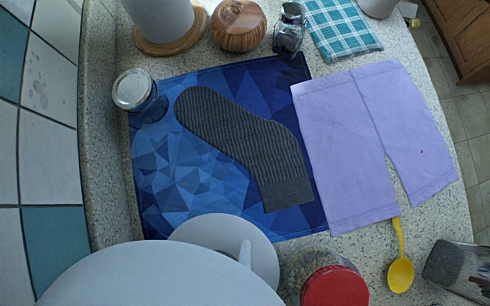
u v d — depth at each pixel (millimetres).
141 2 311
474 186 1254
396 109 404
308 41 433
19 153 199
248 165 394
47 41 257
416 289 354
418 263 362
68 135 288
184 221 386
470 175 1266
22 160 202
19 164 197
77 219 273
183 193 393
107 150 362
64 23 295
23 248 179
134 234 385
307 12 437
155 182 398
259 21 365
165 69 431
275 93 416
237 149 398
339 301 244
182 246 150
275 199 384
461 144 1300
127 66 436
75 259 249
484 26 976
